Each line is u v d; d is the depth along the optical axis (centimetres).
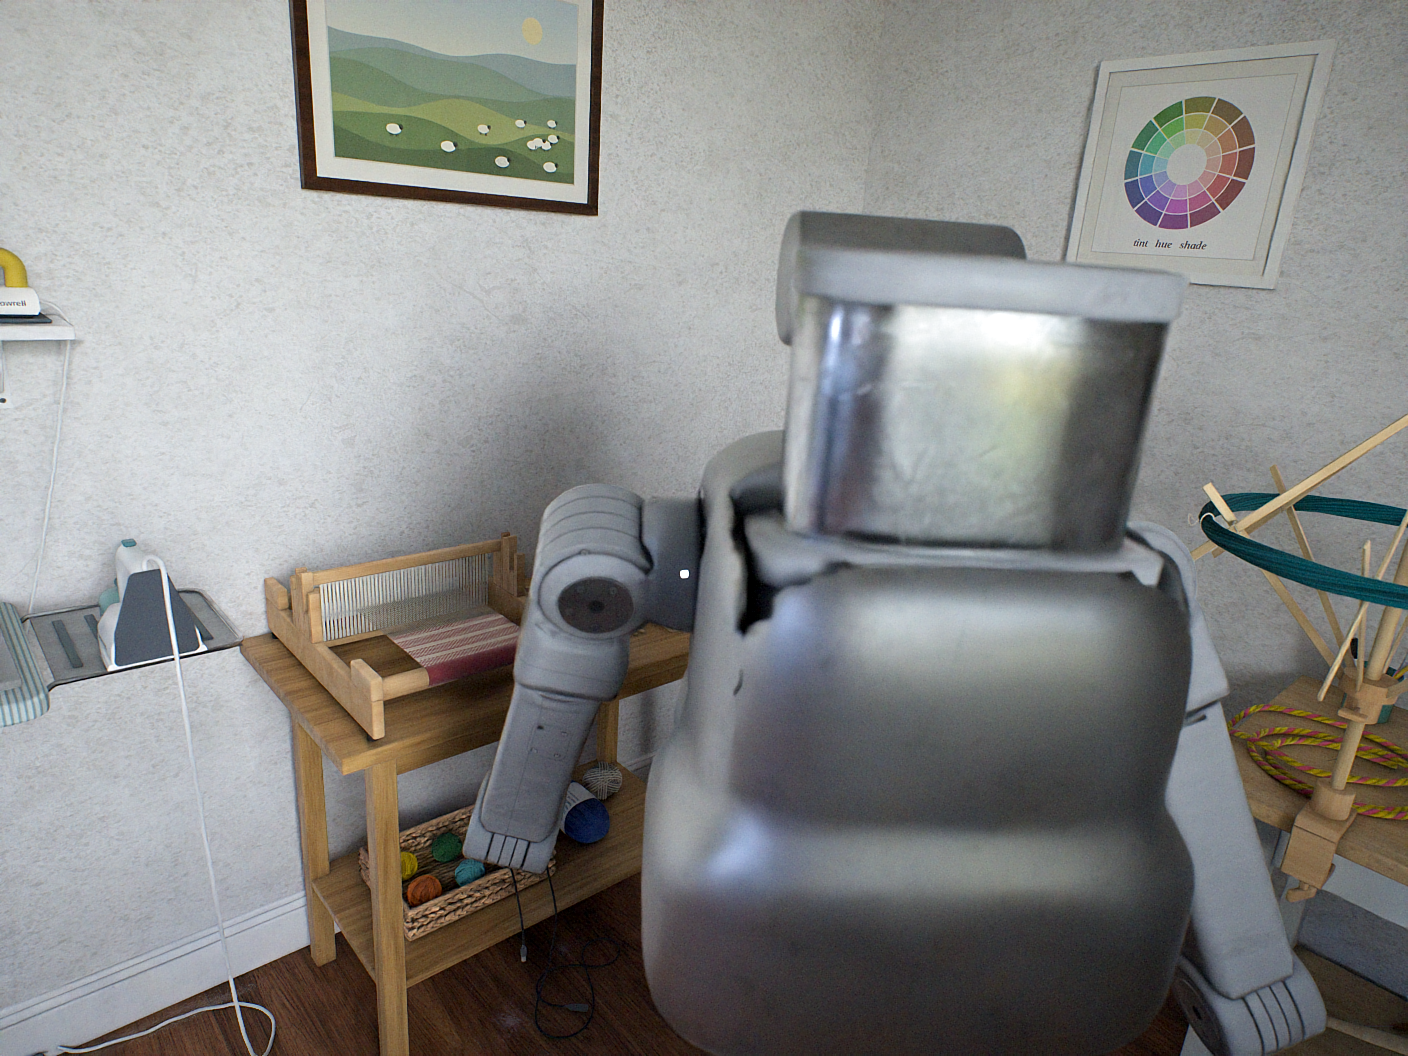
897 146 237.4
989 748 57.3
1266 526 186.3
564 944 198.3
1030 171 211.8
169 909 172.2
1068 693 56.7
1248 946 89.0
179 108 139.2
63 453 141.2
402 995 158.5
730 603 59.3
